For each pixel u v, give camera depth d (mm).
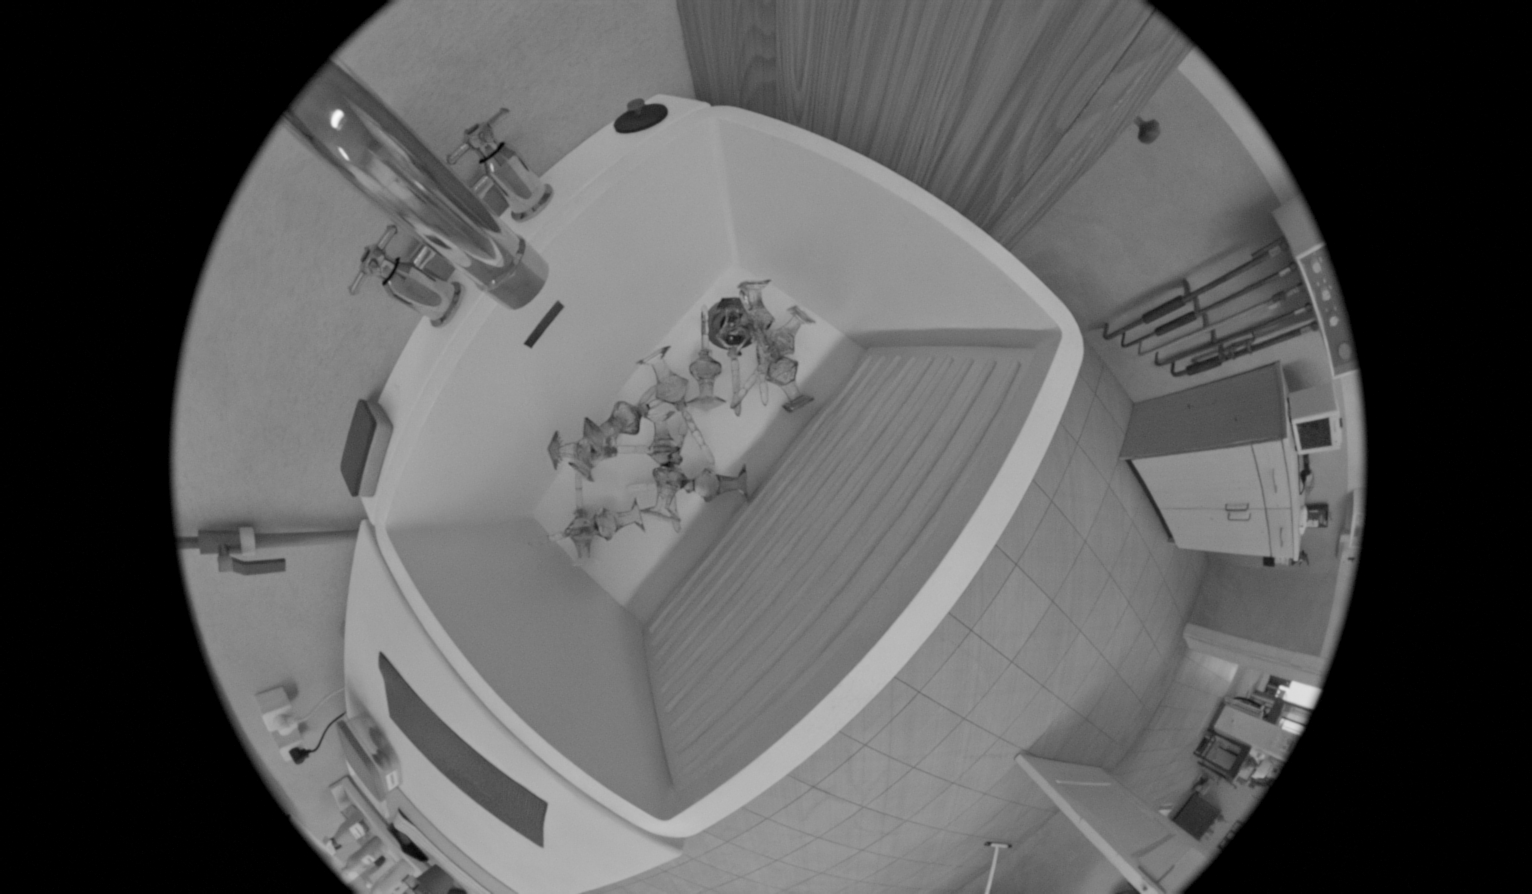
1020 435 208
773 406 506
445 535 293
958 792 936
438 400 223
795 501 395
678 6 141
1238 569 682
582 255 272
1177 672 909
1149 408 946
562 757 191
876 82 179
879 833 924
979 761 951
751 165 292
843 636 241
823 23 134
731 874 902
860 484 327
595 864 183
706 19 158
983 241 222
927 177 255
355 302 144
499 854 175
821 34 147
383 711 197
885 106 202
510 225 233
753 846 928
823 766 975
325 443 169
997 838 873
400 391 221
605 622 417
